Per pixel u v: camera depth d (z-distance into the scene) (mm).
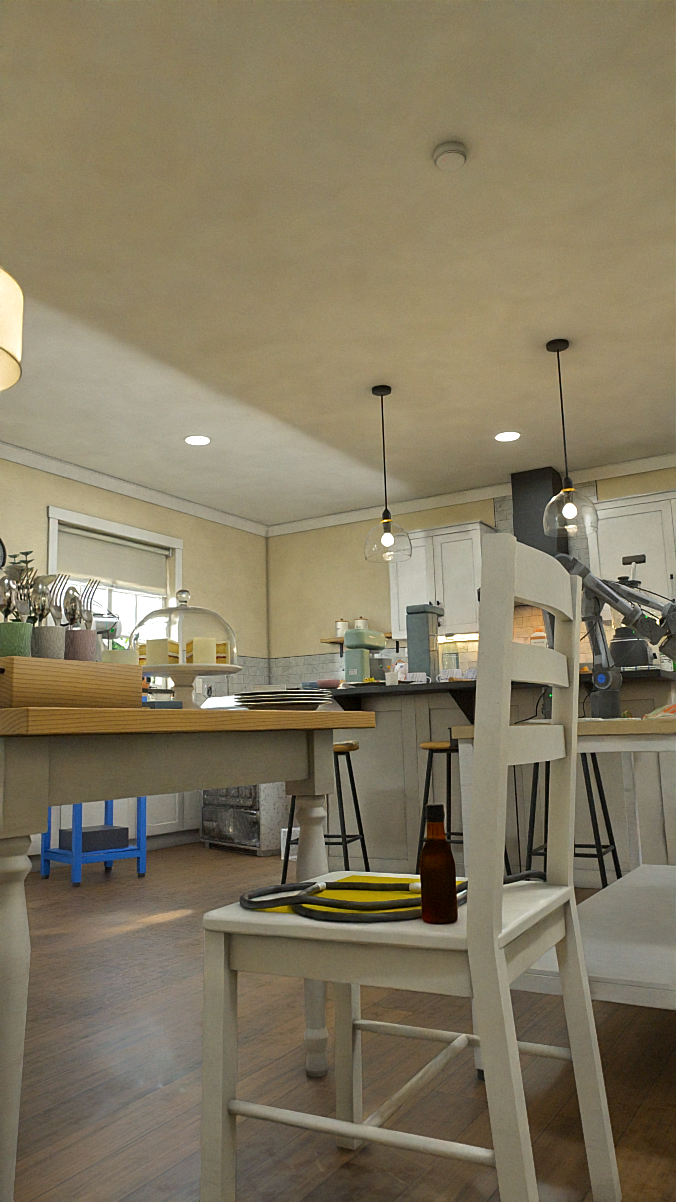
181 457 5982
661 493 5934
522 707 4102
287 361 4499
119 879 4498
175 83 2569
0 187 3024
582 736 1756
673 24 2407
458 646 6942
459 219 3295
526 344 4385
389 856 4374
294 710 1816
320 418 5324
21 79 2535
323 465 6255
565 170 3024
